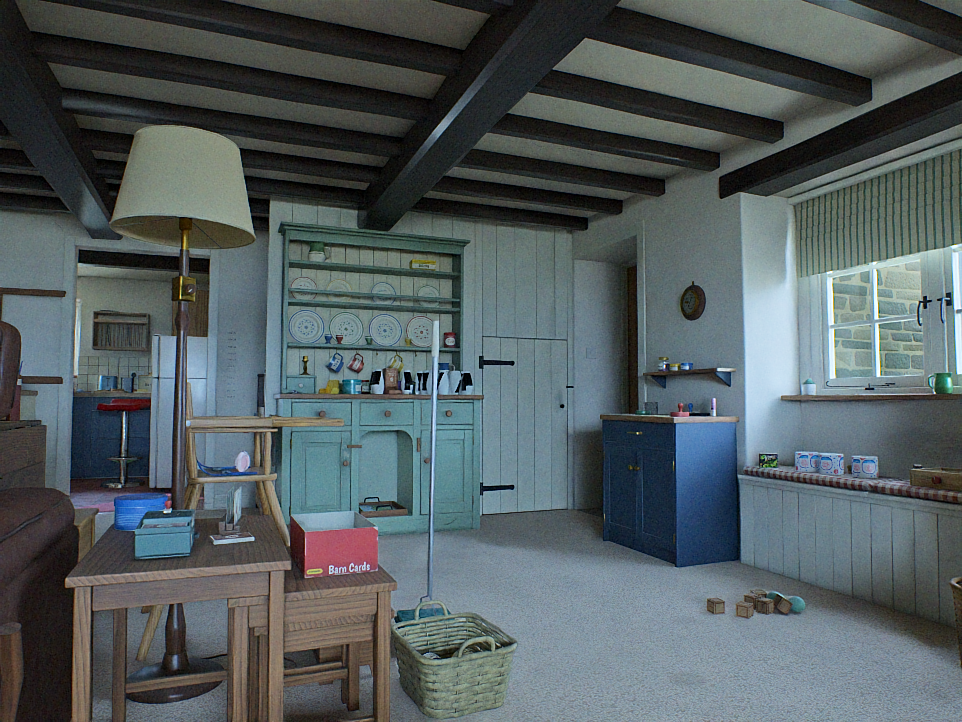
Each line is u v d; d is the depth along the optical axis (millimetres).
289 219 4352
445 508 4180
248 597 1319
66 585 1155
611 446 3846
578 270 5153
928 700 1783
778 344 3532
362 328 4458
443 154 3129
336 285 4429
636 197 4375
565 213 4854
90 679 1173
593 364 5161
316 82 2807
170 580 1236
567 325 5114
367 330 4500
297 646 1419
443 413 4207
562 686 1902
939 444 2860
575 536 4030
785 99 2980
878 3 2120
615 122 3253
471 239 4842
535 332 5004
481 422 4799
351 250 4485
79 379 7249
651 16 2334
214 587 1264
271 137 3221
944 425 2842
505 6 2131
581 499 5059
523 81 2398
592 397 5142
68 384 4619
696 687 1890
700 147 3566
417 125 3171
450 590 2875
